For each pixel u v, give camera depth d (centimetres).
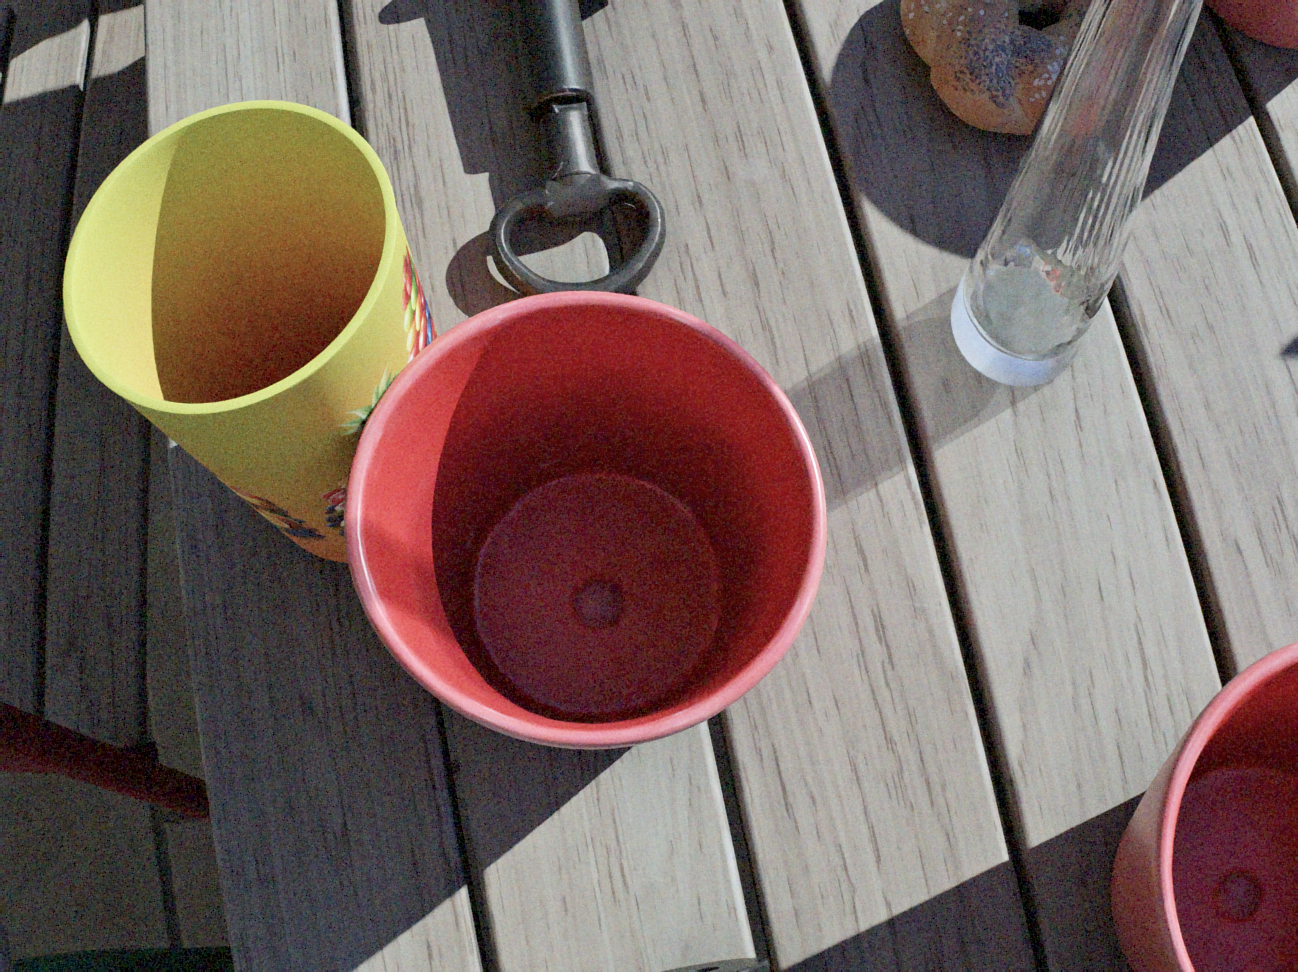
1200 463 43.7
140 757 70.6
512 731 32.4
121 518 75.0
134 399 31.5
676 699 39.3
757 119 47.7
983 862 40.4
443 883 40.8
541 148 46.4
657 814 41.2
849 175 47.1
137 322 36.2
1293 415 44.1
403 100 48.4
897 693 42.0
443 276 46.4
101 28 84.6
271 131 34.8
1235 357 44.7
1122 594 42.6
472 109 48.2
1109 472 43.7
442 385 35.8
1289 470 43.6
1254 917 38.8
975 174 46.9
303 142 35.0
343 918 40.5
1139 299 45.4
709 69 48.4
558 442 41.6
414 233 46.9
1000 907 40.0
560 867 40.8
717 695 32.7
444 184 47.4
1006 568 43.0
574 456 42.5
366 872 40.9
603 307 35.3
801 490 34.4
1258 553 42.8
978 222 46.4
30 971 49.0
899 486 43.8
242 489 37.1
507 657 41.8
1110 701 41.7
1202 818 39.8
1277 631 42.1
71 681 72.5
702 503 42.1
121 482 75.6
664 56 48.6
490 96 48.3
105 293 34.5
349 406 33.8
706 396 37.1
